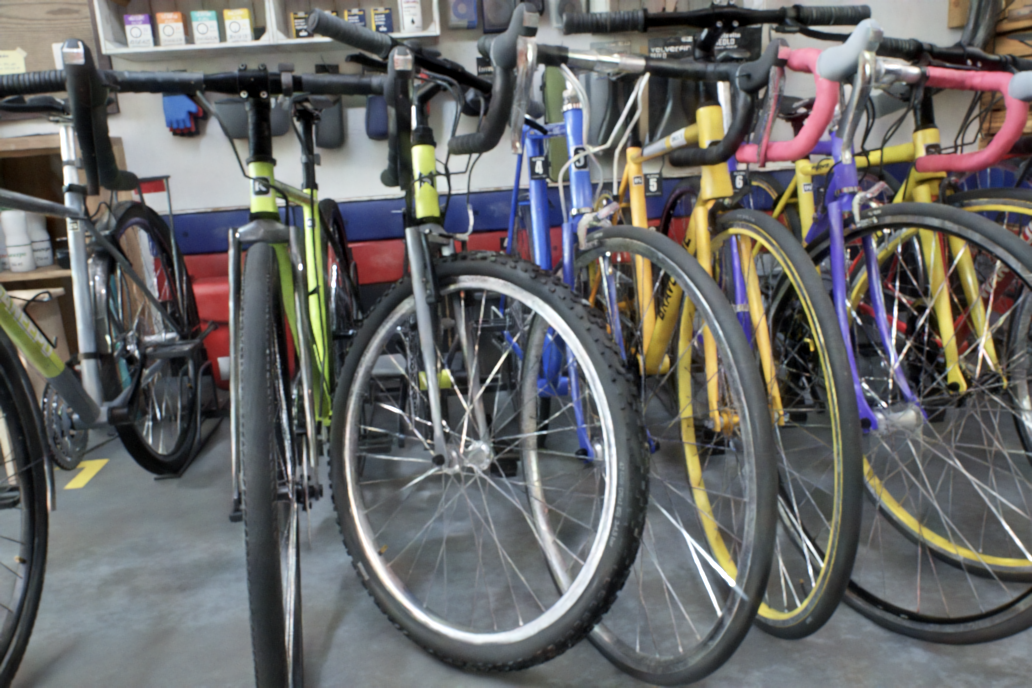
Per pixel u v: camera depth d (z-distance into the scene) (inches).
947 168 55.81
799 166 79.62
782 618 49.25
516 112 41.82
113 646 56.82
